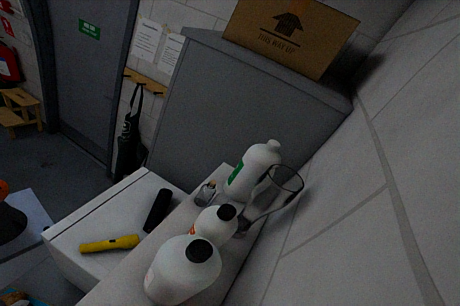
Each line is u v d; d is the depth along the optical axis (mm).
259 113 683
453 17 339
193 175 937
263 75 617
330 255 222
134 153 1958
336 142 525
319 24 555
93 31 1589
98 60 1723
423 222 142
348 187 302
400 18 789
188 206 579
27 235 941
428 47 343
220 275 459
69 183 2101
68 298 798
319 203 363
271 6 573
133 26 1316
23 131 2342
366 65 818
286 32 598
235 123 734
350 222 234
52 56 1903
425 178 168
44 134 2436
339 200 300
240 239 556
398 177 205
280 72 590
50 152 2282
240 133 746
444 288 105
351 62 984
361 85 670
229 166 775
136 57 1443
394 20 833
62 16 1633
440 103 213
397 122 282
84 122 2243
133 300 356
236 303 351
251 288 347
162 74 1435
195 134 822
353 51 955
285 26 590
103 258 570
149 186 841
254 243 569
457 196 131
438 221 132
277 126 682
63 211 1856
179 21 1199
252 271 412
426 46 354
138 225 697
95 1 1444
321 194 385
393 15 826
